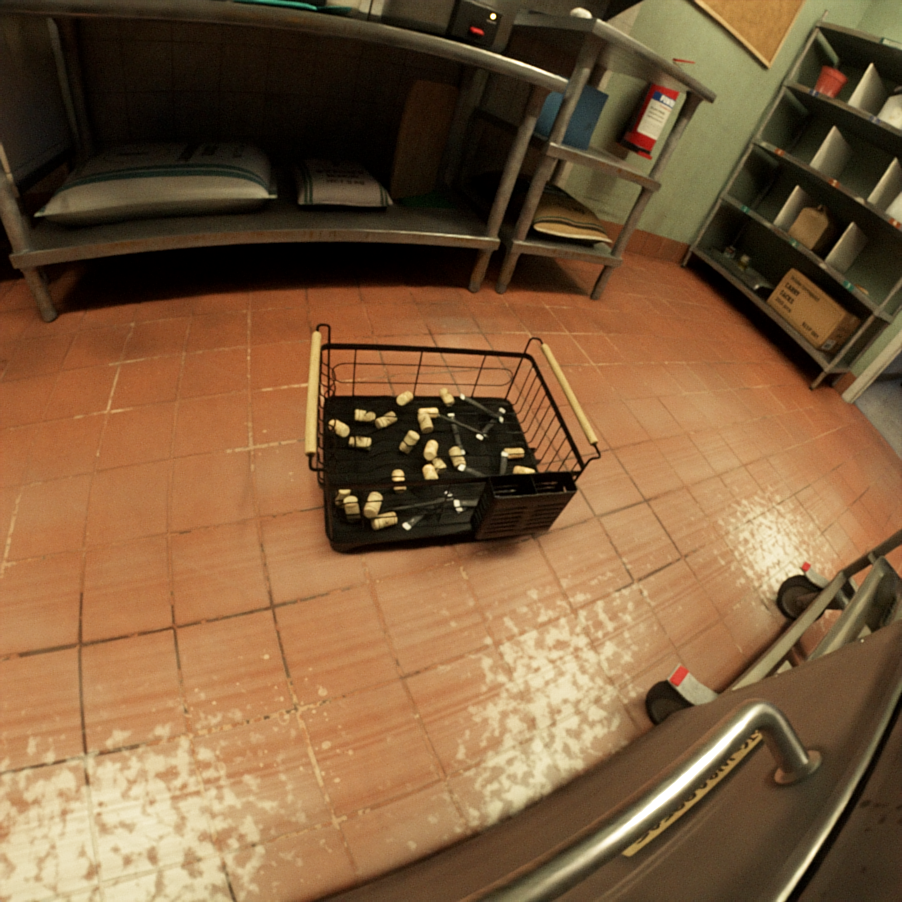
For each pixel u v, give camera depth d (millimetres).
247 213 853
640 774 289
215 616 485
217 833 311
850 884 70
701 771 139
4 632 316
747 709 166
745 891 94
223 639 471
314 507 660
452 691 546
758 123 1776
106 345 680
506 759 502
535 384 1082
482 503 610
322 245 1225
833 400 1971
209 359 770
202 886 264
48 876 193
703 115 1646
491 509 586
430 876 228
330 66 960
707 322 1913
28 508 427
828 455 1483
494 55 709
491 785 472
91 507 486
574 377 1166
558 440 971
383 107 1154
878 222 1559
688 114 1026
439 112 1036
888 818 84
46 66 493
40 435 501
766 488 1151
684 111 1023
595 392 1152
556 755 525
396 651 559
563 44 1050
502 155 1503
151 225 703
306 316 966
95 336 681
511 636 635
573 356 1237
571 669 626
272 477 663
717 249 2349
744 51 1382
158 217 726
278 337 885
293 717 445
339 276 1129
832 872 80
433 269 1328
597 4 1075
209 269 966
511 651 617
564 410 1051
